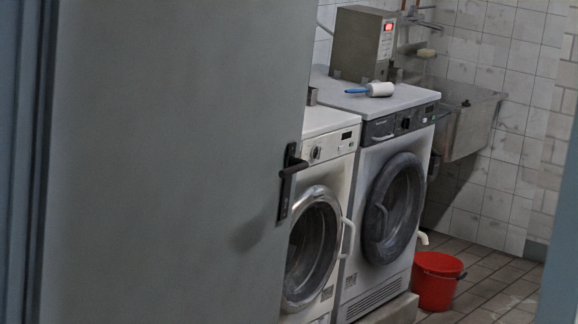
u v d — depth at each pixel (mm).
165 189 2422
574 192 1349
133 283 2400
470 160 5581
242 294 2854
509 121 5435
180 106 2396
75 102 2083
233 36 2518
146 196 2364
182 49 2352
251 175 2746
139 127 2282
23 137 1983
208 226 2622
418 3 5296
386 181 4024
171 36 2305
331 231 3783
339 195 3827
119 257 2330
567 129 5284
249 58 2603
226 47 2503
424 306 4728
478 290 5028
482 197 5579
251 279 2878
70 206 2145
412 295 4563
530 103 5362
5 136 1961
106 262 2294
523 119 5395
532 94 5349
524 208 5468
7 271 2040
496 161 5507
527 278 5247
